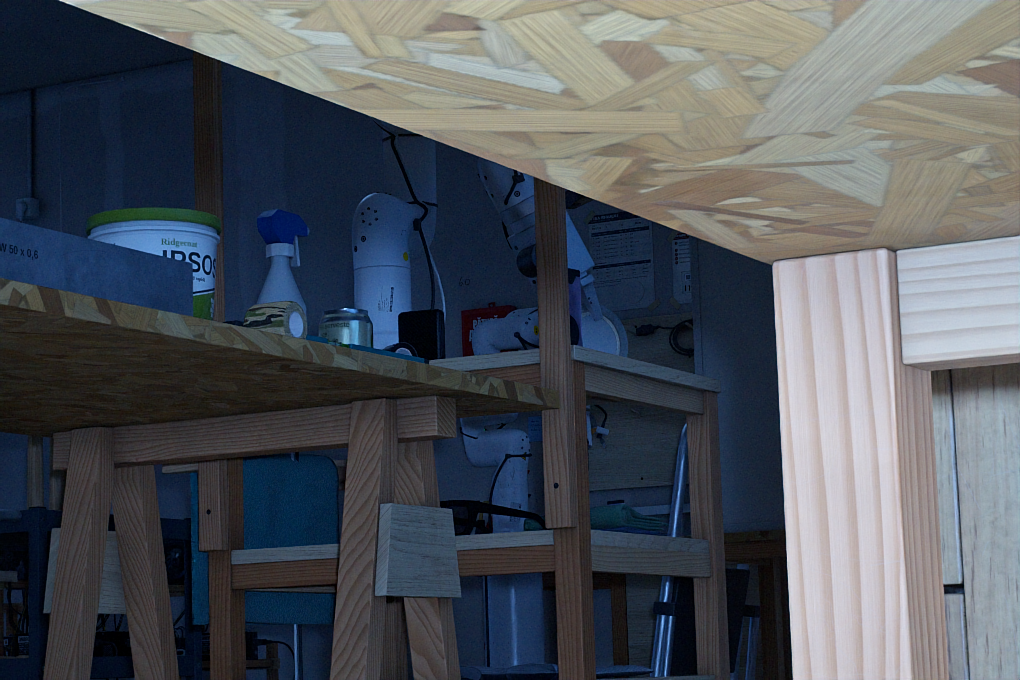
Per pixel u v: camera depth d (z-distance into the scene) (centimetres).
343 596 248.1
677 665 438.2
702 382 308.7
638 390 293.1
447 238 714.0
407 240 320.1
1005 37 41.9
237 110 758.4
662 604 430.3
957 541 94.1
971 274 62.0
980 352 61.6
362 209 318.5
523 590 590.8
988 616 92.9
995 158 52.0
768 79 44.4
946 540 94.3
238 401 253.3
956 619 93.7
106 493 271.1
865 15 40.2
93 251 196.3
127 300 199.8
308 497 325.3
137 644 278.9
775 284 64.0
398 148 327.3
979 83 45.2
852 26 40.9
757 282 435.7
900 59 43.2
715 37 41.3
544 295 276.0
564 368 273.7
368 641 245.1
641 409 673.7
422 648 260.2
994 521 93.2
